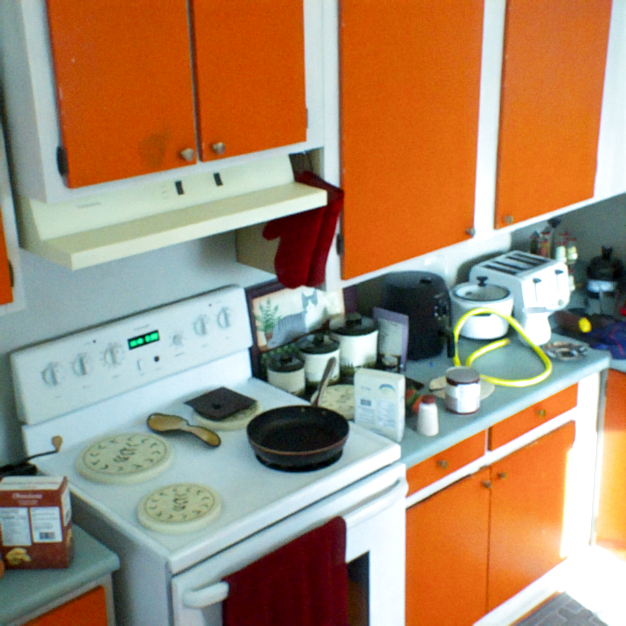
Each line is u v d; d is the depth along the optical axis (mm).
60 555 2351
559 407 3482
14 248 2355
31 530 2330
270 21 2535
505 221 3390
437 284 3481
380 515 2820
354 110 2800
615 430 3650
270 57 2561
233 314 3160
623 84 3688
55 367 2754
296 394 3246
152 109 2366
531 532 3552
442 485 3166
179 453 2833
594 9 3426
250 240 3125
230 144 2541
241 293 3175
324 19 2676
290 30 2584
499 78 3217
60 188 2278
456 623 3364
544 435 3482
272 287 3299
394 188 2985
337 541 2634
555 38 3325
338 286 2954
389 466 2831
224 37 2454
